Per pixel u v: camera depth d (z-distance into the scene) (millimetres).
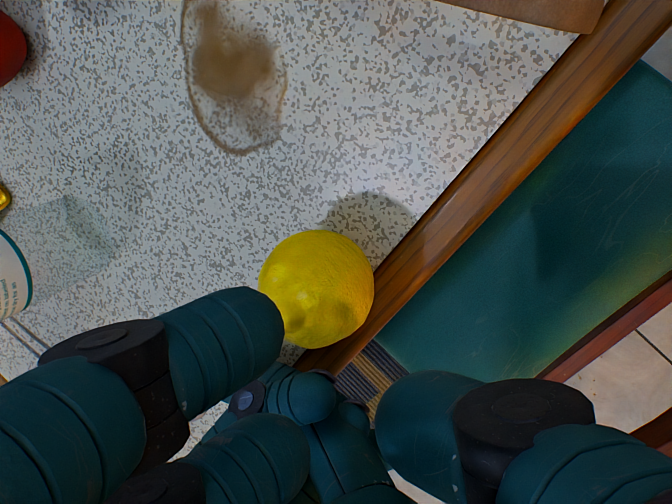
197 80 364
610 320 631
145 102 388
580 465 106
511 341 621
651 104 498
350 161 338
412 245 337
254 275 397
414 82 306
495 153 300
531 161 294
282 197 366
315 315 289
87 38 392
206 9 344
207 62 356
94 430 100
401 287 350
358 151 333
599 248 552
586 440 113
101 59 392
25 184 469
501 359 635
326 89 329
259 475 142
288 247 307
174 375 123
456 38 290
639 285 554
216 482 135
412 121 314
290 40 329
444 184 318
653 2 250
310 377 303
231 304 141
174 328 129
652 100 497
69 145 433
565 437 115
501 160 300
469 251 608
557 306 587
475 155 310
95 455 99
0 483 83
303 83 334
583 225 551
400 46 303
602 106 511
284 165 358
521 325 610
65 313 502
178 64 367
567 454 110
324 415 300
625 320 613
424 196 325
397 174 328
